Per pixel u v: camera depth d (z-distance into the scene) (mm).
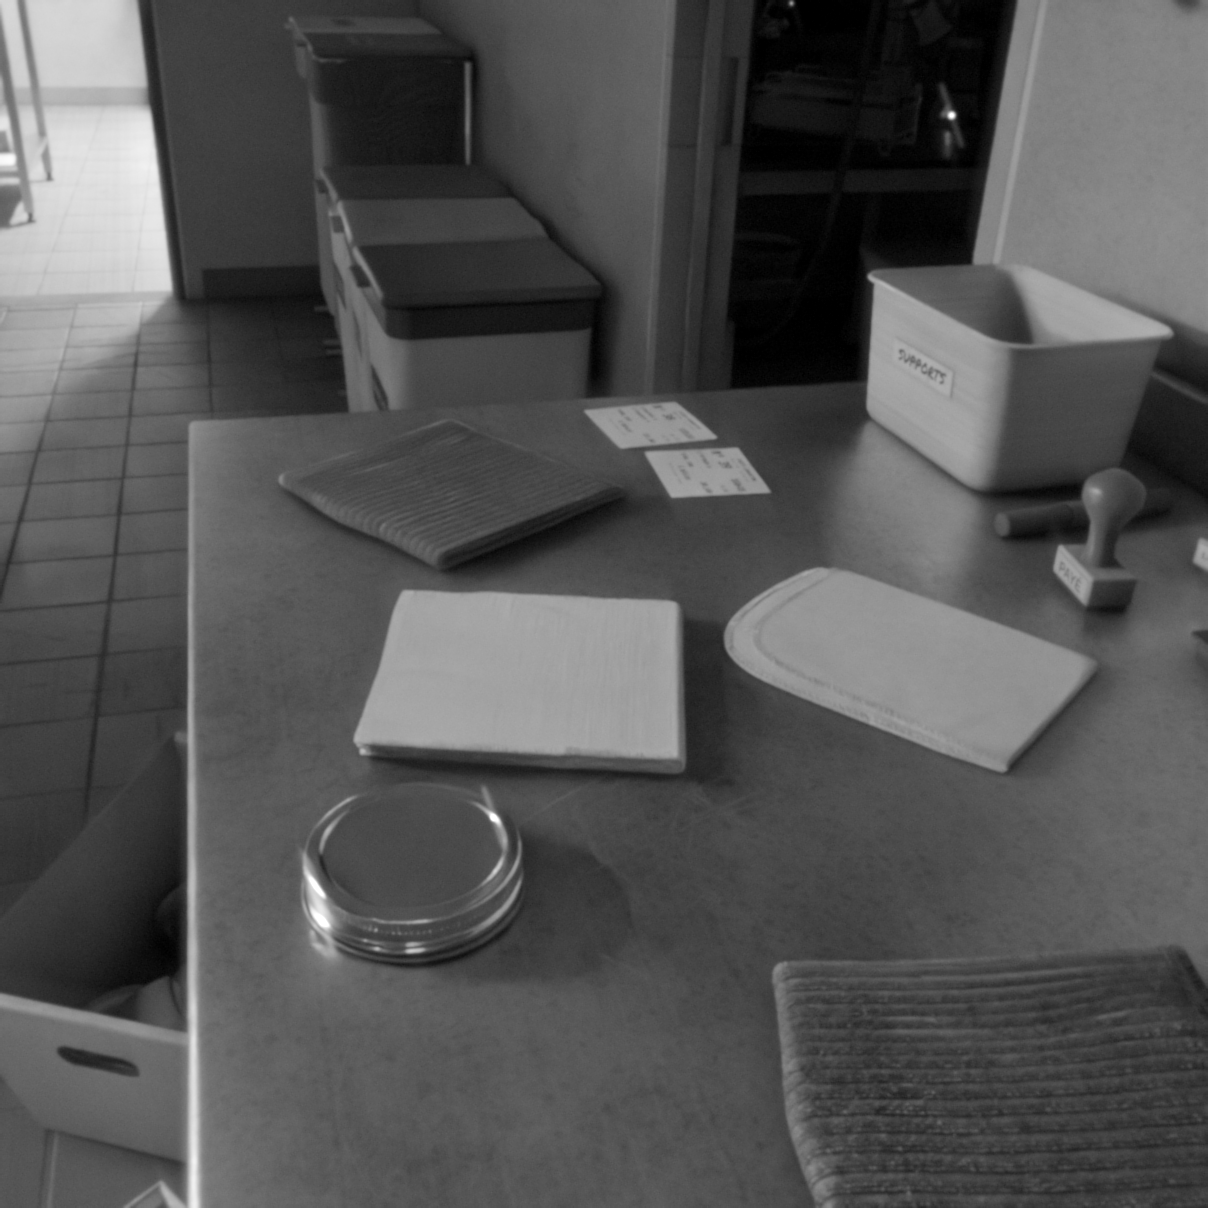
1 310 4186
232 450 913
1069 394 862
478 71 3319
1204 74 897
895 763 611
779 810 577
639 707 625
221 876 525
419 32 3620
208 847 540
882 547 815
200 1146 414
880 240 4930
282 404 3538
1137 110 965
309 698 641
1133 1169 402
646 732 607
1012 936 512
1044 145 1078
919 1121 414
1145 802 592
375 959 485
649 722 614
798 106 3005
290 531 804
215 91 4091
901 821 573
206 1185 401
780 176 2845
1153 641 723
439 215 2698
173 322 4141
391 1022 461
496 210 2759
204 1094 431
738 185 2199
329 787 579
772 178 2842
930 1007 458
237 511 826
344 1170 408
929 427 928
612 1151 418
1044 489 906
